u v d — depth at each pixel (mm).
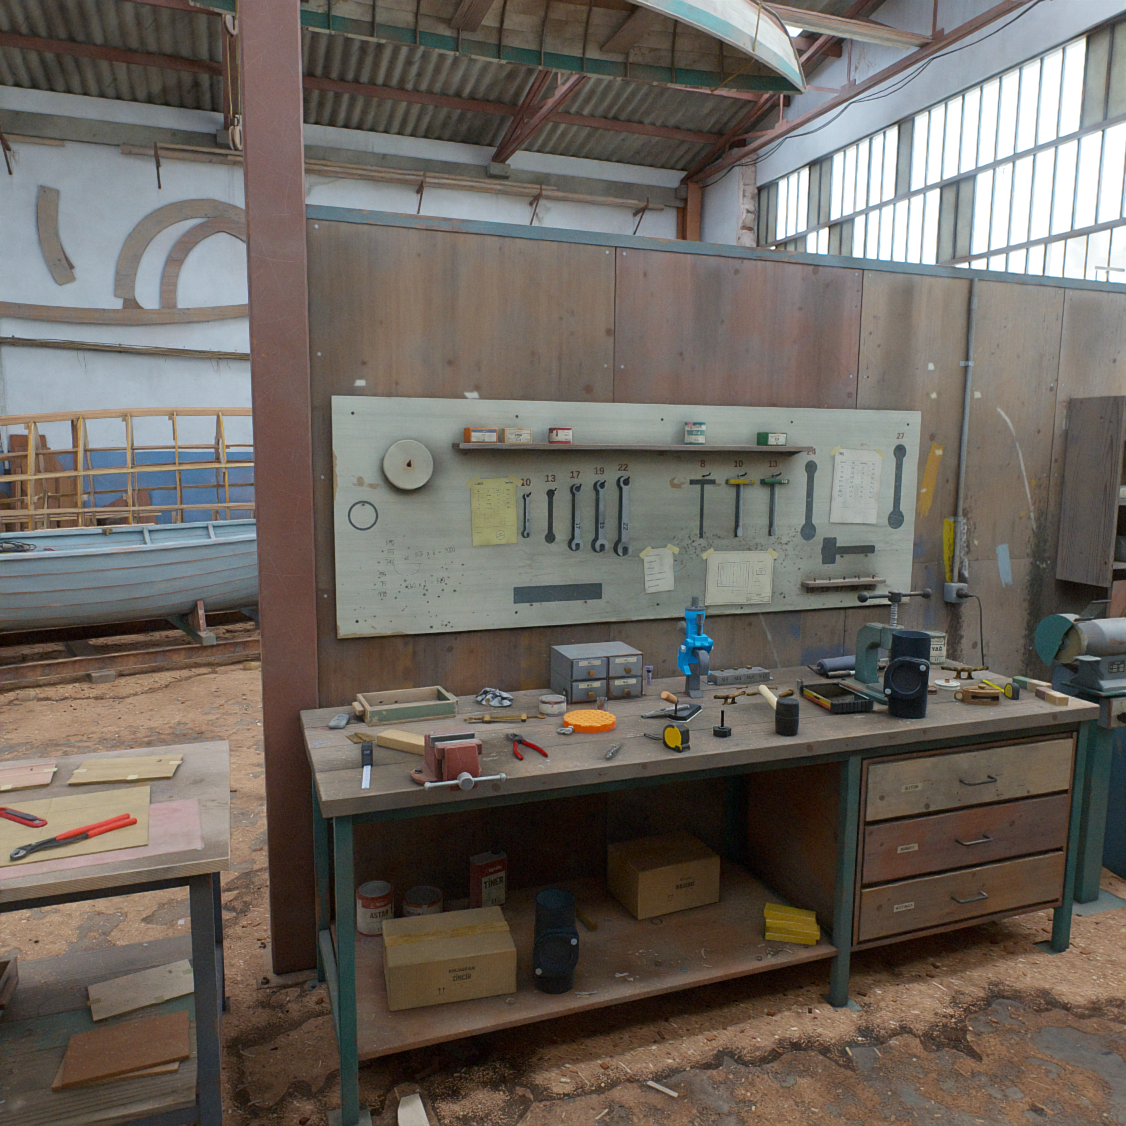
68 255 10931
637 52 6957
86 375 11160
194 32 9822
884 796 2662
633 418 3010
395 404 2737
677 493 3102
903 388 3396
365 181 11987
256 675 6484
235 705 5747
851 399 3322
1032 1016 2686
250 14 2462
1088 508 3618
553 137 12352
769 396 3203
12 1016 2258
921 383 3421
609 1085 2377
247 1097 2322
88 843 1951
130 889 1883
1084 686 3239
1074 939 3077
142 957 2521
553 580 2986
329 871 2875
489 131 12104
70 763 2443
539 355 2895
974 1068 2458
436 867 2998
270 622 2685
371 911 2718
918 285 3359
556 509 2958
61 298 10964
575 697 2829
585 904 2934
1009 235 8601
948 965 2929
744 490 3191
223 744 2608
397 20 6493
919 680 2683
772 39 6644
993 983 2845
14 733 5159
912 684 2694
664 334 3034
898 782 2674
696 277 3047
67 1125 1902
